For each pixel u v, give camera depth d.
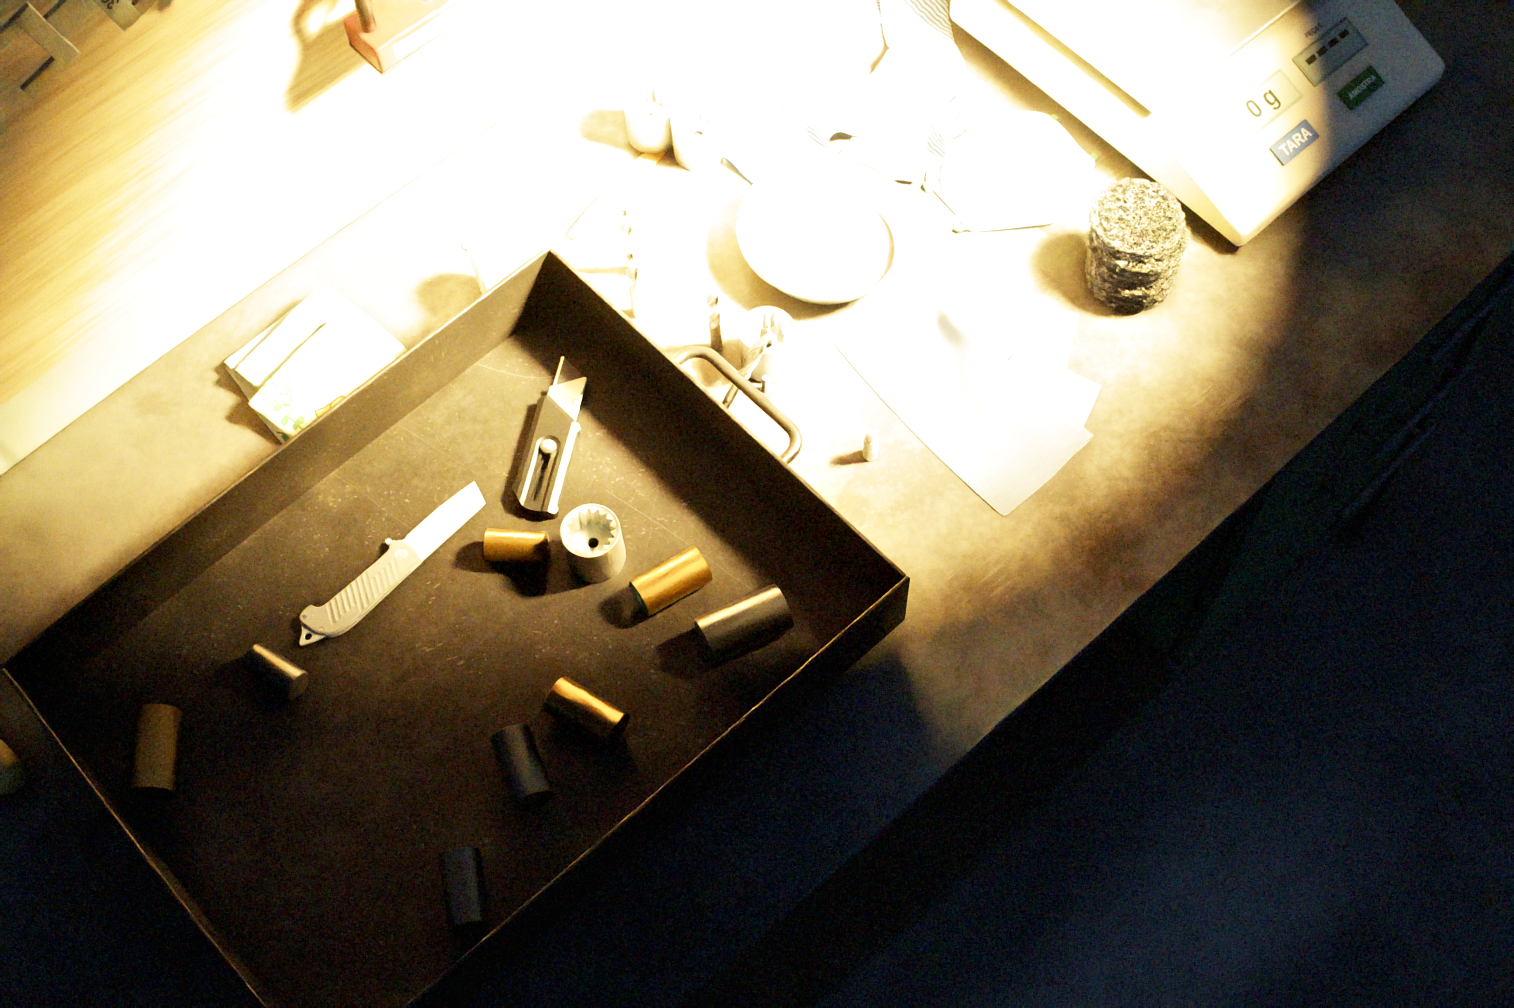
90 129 1.206
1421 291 1.474
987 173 1.485
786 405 1.437
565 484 1.390
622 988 1.236
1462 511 2.380
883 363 1.450
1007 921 2.152
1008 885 2.171
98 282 1.322
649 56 1.600
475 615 1.343
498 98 1.555
